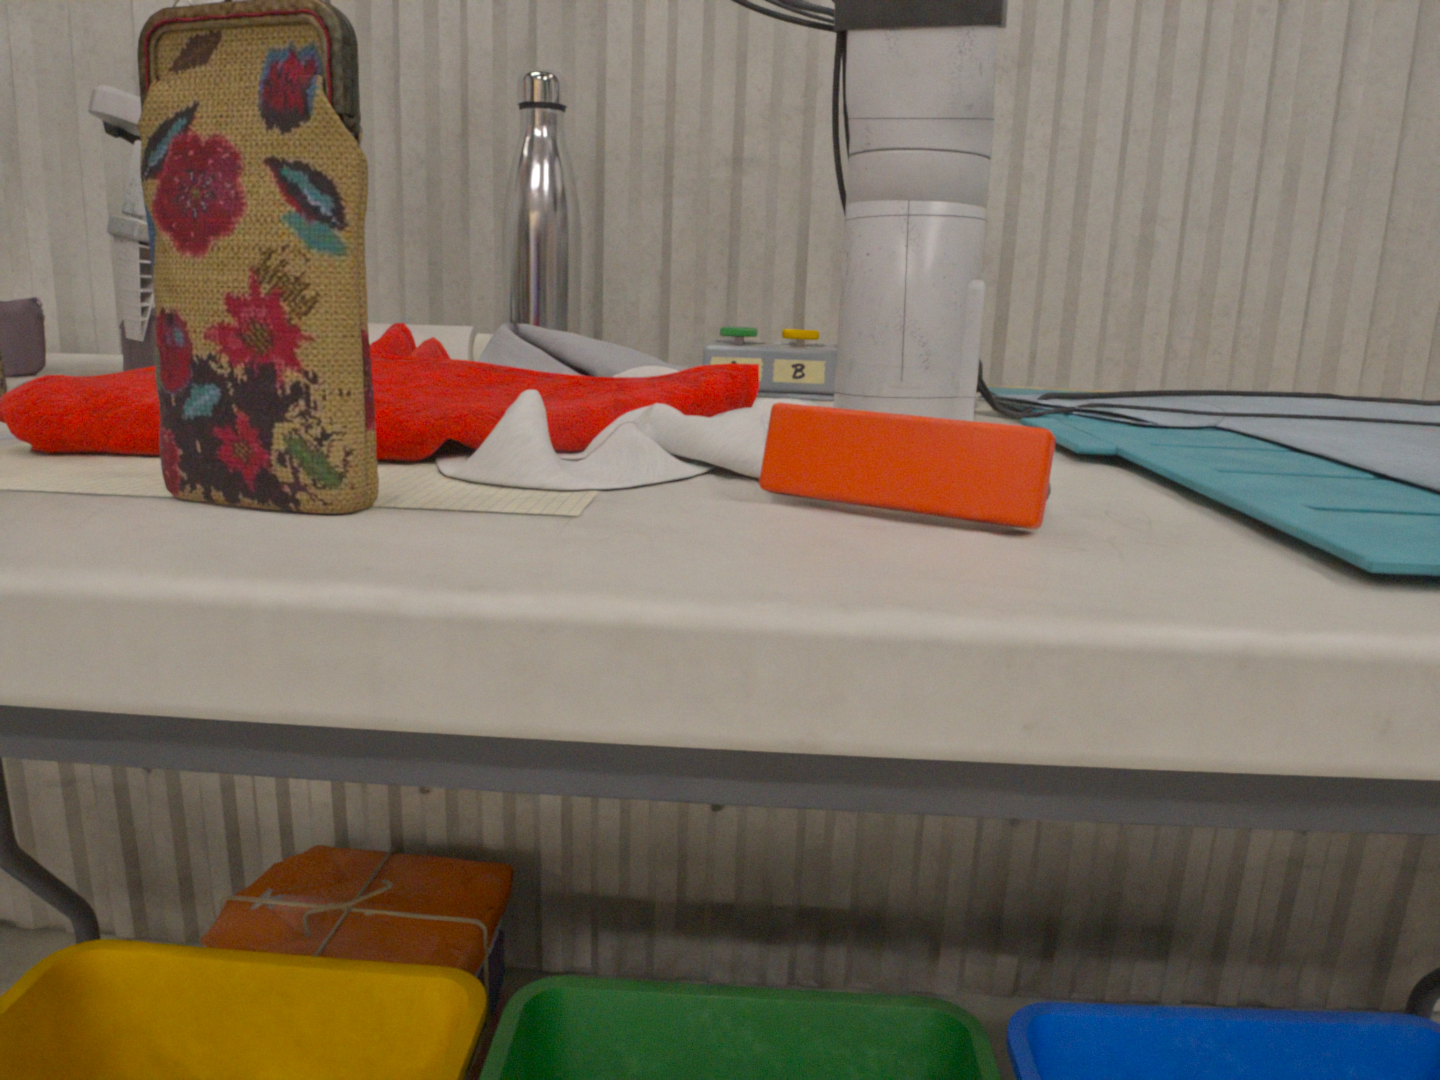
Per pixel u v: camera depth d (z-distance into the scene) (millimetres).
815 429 392
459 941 966
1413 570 304
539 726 281
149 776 1170
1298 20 932
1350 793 314
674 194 986
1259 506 379
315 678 280
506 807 1162
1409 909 1140
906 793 321
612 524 358
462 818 1178
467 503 380
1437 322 993
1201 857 1135
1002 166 978
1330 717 269
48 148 1005
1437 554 313
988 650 269
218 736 327
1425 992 1032
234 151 332
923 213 615
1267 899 1159
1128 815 319
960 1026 810
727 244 1008
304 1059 858
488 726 282
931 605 278
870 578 302
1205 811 318
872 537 353
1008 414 671
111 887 1211
